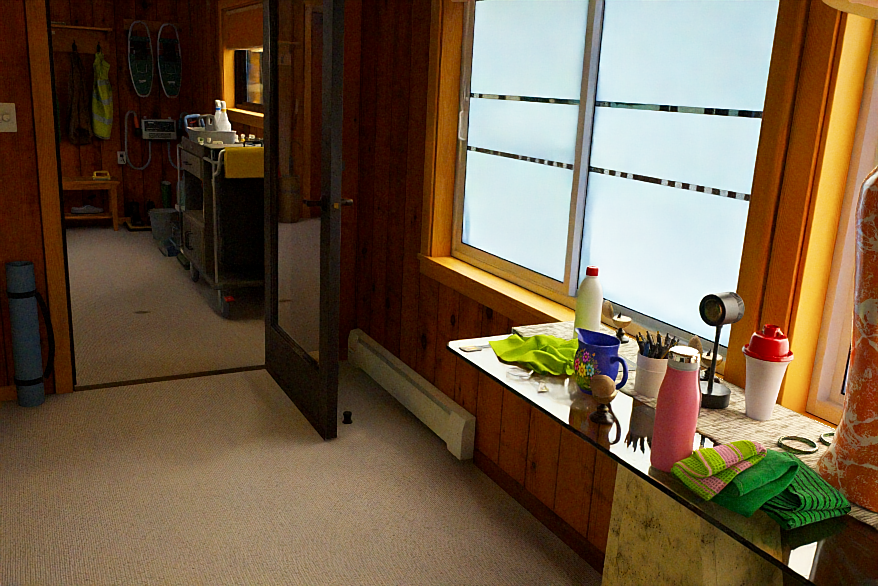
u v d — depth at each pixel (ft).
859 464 4.360
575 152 8.362
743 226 6.641
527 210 9.269
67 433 10.332
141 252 20.817
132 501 8.785
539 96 8.887
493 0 9.582
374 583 7.566
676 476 4.534
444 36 10.076
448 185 10.634
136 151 24.186
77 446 9.992
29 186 10.756
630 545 4.812
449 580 7.672
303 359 11.065
